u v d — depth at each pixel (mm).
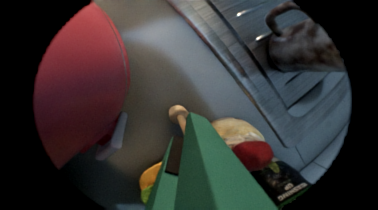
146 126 160
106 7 124
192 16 141
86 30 52
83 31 51
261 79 175
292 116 202
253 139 134
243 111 182
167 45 146
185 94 161
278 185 149
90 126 66
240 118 183
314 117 213
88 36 54
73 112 50
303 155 231
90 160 153
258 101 179
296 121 205
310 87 205
